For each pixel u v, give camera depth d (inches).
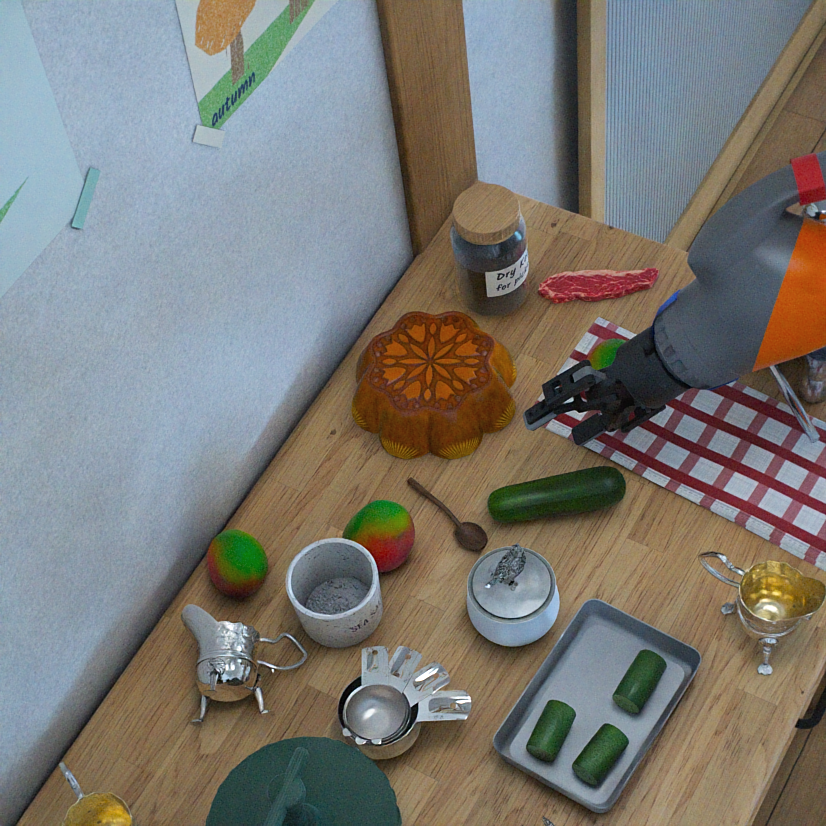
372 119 65.54
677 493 65.88
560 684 61.93
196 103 53.44
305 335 67.97
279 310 64.90
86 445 55.79
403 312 72.83
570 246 73.79
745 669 61.45
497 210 67.85
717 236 56.21
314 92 60.32
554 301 71.91
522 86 78.69
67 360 52.65
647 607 63.37
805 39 122.23
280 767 56.70
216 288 59.59
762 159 118.91
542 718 59.93
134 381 56.98
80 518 57.38
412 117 67.78
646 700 60.33
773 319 56.09
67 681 61.27
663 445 67.21
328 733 62.04
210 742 62.41
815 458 66.03
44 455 53.66
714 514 65.28
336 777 56.25
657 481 66.27
